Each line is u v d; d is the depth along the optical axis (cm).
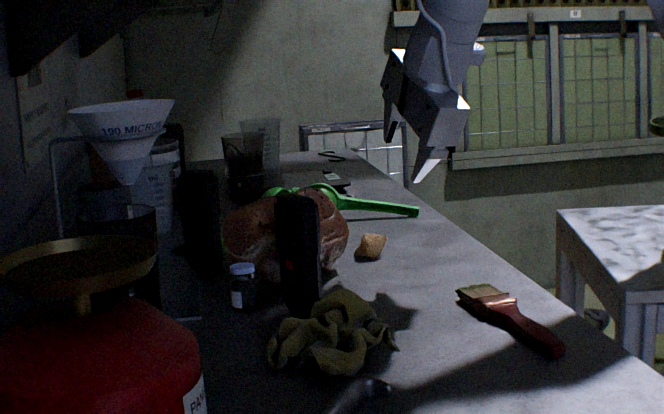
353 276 106.5
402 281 103.3
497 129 356.2
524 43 351.0
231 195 161.3
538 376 73.5
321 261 103.5
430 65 94.5
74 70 174.6
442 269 107.1
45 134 131.2
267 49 337.7
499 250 371.6
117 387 51.0
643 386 69.3
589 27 359.2
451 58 93.8
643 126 367.4
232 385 75.8
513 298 89.3
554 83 356.1
